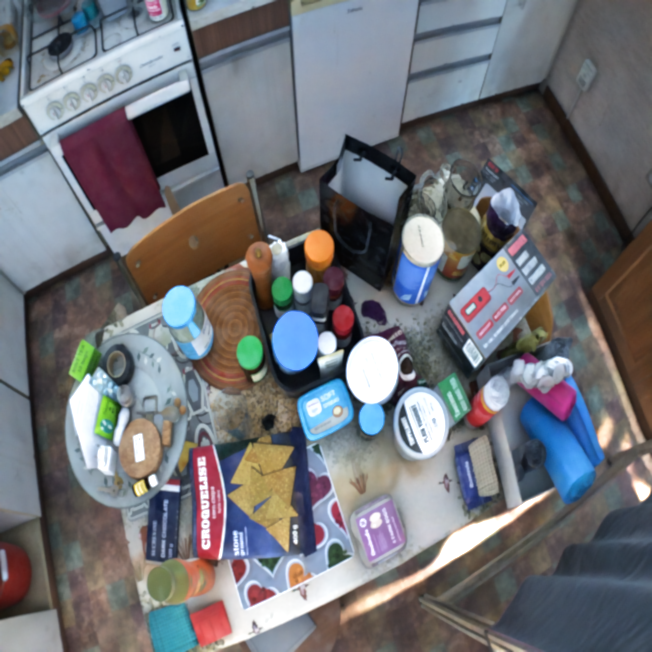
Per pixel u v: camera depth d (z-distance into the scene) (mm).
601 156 2014
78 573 1546
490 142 2195
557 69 2134
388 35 1628
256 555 852
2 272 1661
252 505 881
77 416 818
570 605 597
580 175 2142
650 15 1511
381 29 1593
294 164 2100
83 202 1585
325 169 2130
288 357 854
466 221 986
